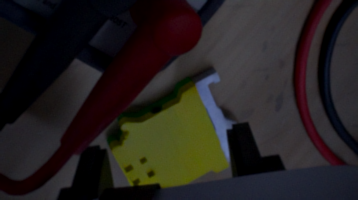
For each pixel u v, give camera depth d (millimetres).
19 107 168
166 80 252
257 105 273
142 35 172
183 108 253
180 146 261
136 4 179
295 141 290
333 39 265
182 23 169
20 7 169
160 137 256
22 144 244
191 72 254
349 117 294
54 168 183
